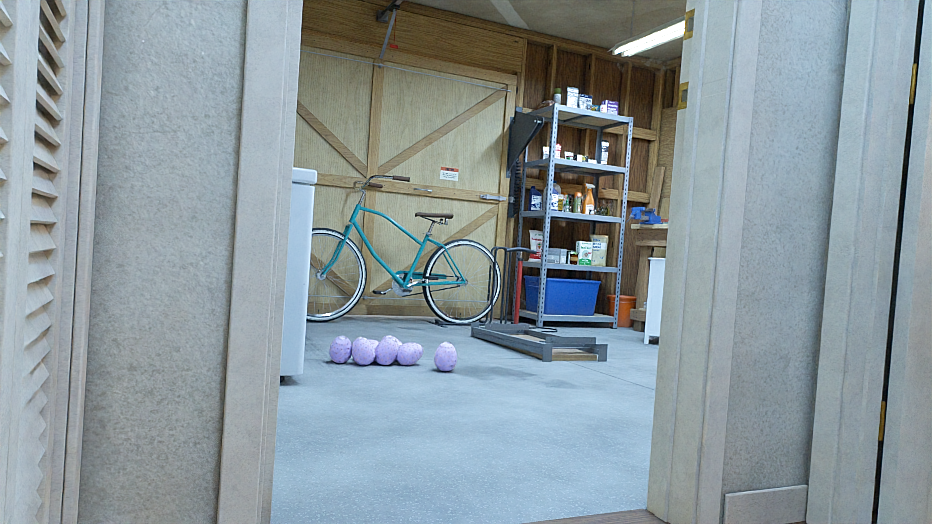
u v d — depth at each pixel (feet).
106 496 3.092
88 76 2.792
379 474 5.401
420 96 17.240
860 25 4.827
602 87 19.945
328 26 16.164
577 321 19.695
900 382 4.892
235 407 3.263
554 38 18.818
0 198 1.755
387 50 16.717
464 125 17.805
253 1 3.193
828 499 4.861
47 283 2.618
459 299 18.035
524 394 8.888
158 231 3.118
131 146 3.052
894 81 4.799
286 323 8.361
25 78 1.868
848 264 4.808
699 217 4.699
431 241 16.329
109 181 3.023
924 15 4.883
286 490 4.926
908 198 4.909
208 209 3.203
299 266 8.388
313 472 5.344
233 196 3.247
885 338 4.962
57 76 2.594
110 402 3.076
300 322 8.434
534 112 18.123
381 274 17.071
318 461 5.618
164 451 3.184
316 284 16.387
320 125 16.151
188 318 3.194
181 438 3.212
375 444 6.203
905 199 4.931
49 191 2.425
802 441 5.046
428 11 17.212
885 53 4.778
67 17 2.597
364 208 15.465
